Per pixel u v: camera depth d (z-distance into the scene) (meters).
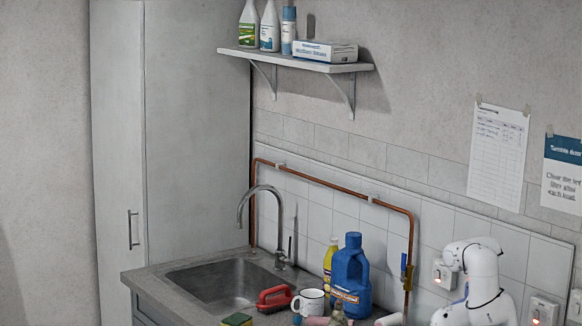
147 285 3.020
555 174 2.194
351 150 2.907
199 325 2.694
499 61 2.309
